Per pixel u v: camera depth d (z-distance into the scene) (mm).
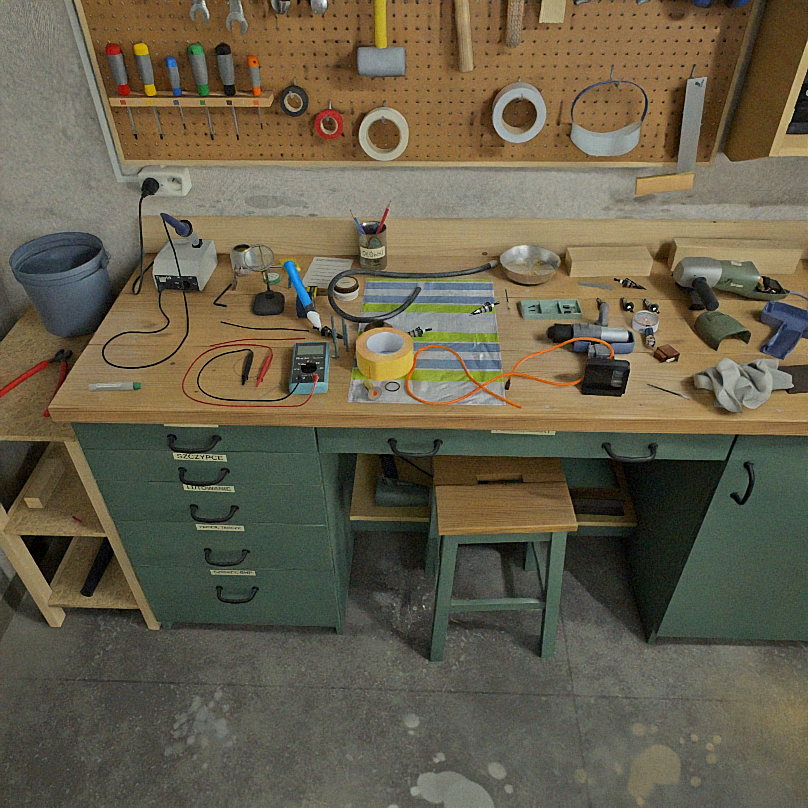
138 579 1888
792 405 1392
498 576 2166
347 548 2090
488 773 1733
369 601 2104
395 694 1887
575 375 1472
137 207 1827
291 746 1788
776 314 1617
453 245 1835
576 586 2135
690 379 1457
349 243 1844
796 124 1461
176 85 1563
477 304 1678
